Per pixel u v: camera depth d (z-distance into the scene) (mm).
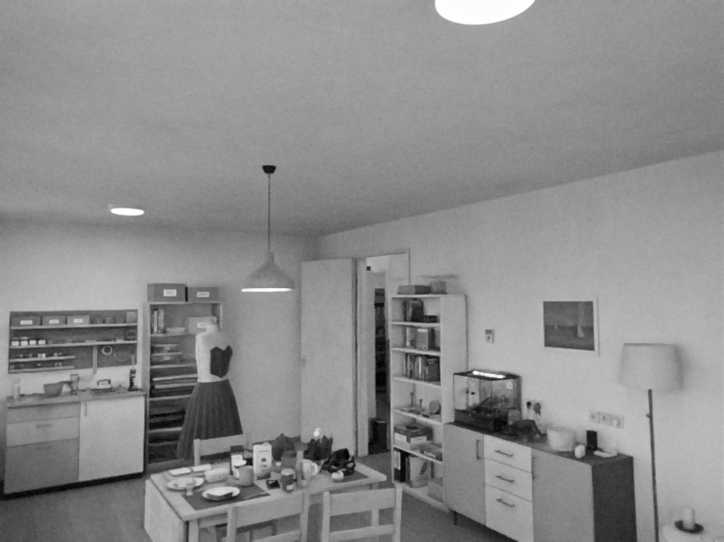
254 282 3484
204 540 4462
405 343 5699
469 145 3191
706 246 3421
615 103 2534
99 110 2585
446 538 4458
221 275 7060
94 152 3311
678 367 3420
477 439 4382
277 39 1884
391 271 10113
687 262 3512
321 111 2598
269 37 1870
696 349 3457
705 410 3410
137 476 6039
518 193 4663
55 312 6130
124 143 3121
